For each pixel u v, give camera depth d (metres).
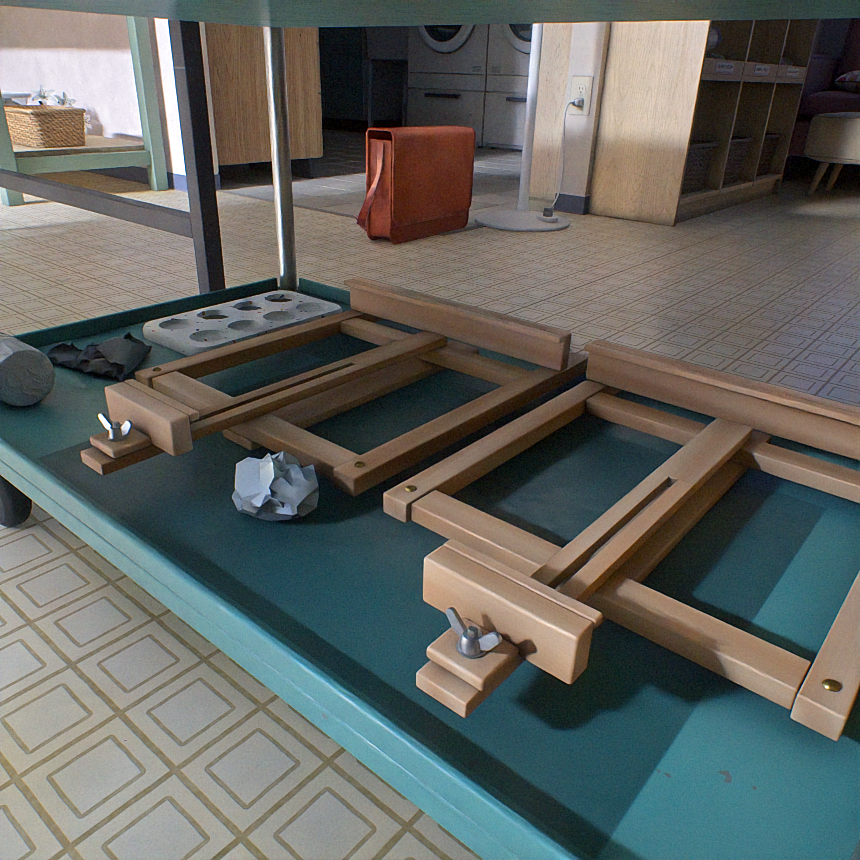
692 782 0.327
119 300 1.544
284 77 0.911
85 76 3.100
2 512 0.749
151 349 0.804
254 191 2.961
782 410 0.579
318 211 2.585
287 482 0.487
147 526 0.496
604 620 0.419
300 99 3.172
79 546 0.755
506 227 2.361
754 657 0.364
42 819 0.482
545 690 0.373
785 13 0.512
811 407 0.554
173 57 1.134
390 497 0.490
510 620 0.339
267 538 0.487
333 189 3.076
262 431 0.574
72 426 0.628
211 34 2.771
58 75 3.241
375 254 2.003
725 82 2.611
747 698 0.373
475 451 0.552
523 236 2.288
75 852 0.463
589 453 0.611
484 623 0.352
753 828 0.308
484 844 0.306
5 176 1.675
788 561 0.481
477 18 0.647
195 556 0.467
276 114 0.923
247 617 0.391
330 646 0.397
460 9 0.563
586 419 0.672
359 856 0.466
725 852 0.298
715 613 0.432
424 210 2.175
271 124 0.932
